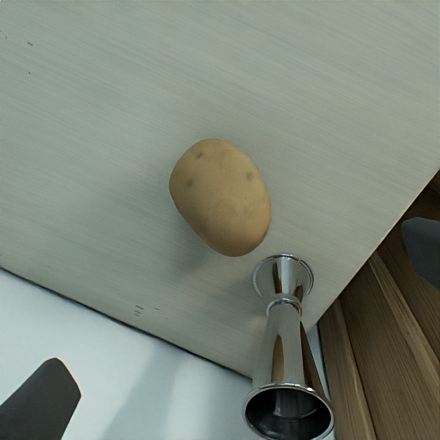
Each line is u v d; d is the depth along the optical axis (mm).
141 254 225
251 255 213
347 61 159
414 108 163
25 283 256
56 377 68
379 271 310
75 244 230
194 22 162
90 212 217
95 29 169
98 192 210
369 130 171
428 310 241
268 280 200
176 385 238
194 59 169
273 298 187
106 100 184
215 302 234
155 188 203
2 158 210
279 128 177
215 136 184
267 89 170
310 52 160
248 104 174
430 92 159
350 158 178
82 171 205
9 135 202
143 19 164
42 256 239
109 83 180
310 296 220
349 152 177
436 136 167
